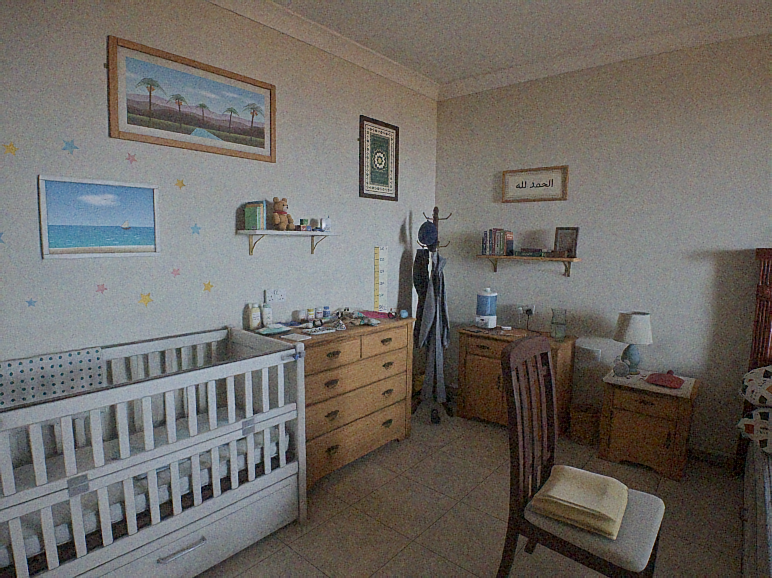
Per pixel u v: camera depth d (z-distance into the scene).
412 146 3.710
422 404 3.819
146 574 1.582
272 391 2.251
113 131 1.954
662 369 2.917
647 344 2.768
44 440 1.859
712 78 2.593
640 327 2.773
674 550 1.959
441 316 3.485
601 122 3.046
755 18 2.377
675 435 2.564
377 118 3.347
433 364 3.469
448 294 4.019
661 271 2.878
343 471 2.683
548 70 3.233
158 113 2.111
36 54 1.716
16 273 1.740
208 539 1.776
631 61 2.882
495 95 3.556
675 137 2.757
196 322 2.375
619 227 3.029
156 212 2.141
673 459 2.560
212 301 2.438
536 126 3.356
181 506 1.701
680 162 2.752
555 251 3.159
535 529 1.546
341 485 2.526
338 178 3.091
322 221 2.856
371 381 2.796
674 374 2.870
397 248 3.670
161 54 2.081
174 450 1.640
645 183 2.897
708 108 2.623
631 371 2.868
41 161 1.772
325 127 2.958
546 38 2.860
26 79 1.700
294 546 1.999
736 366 2.636
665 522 2.169
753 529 1.696
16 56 1.665
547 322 3.428
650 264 2.919
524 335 3.219
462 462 2.811
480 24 2.699
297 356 2.010
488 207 3.684
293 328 2.660
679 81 2.711
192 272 2.334
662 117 2.795
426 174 3.898
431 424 3.401
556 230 3.267
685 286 2.792
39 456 1.304
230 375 1.804
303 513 2.167
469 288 3.869
